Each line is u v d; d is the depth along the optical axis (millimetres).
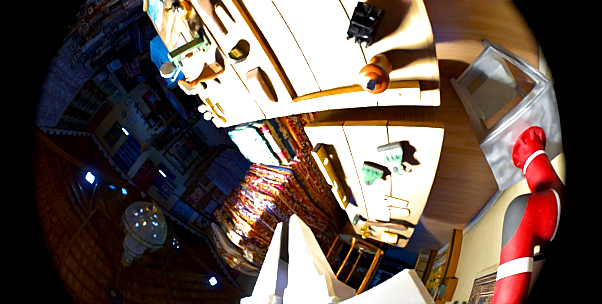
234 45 452
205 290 3447
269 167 1518
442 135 268
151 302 1534
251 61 485
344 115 527
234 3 282
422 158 354
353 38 245
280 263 70
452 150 914
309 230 99
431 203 1511
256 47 398
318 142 586
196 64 681
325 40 308
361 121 429
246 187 1537
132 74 2500
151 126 4943
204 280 4047
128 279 1539
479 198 895
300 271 55
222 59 570
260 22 335
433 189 1347
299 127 1184
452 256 1216
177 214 6150
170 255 3691
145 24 1029
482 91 348
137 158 4528
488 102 347
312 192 1606
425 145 321
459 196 1117
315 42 325
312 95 455
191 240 6277
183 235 5985
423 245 2452
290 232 86
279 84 484
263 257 1220
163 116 4371
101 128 2838
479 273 473
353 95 346
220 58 570
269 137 1038
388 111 425
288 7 267
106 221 2049
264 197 1245
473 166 811
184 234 6122
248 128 1045
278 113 649
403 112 387
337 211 2614
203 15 365
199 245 6484
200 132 5548
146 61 2362
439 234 1822
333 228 2504
